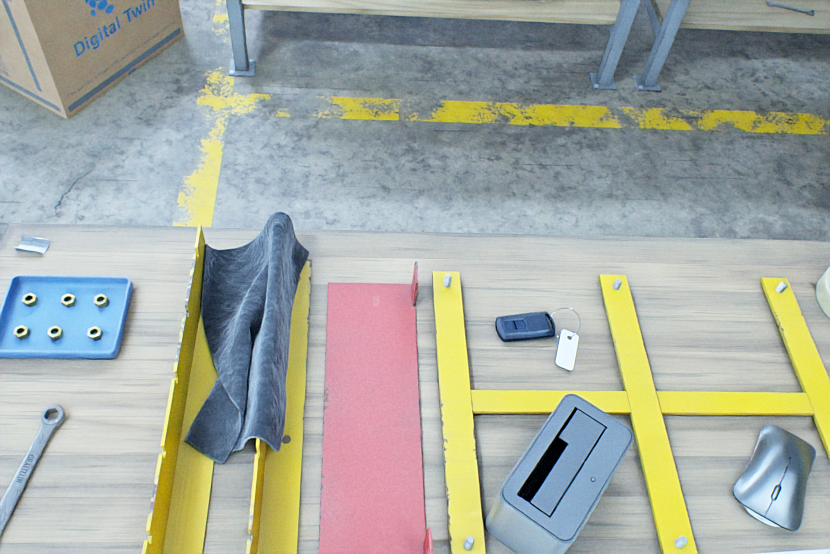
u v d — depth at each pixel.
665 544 0.708
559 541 0.633
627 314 0.864
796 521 0.728
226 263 0.875
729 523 0.737
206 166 2.151
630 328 0.852
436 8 2.312
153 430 0.754
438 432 0.773
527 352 0.838
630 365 0.823
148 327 0.824
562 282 0.900
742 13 2.408
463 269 0.902
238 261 0.879
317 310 0.853
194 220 2.030
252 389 0.755
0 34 2.093
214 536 0.696
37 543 0.682
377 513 0.716
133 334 0.818
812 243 0.965
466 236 0.933
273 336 0.752
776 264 0.940
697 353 0.853
